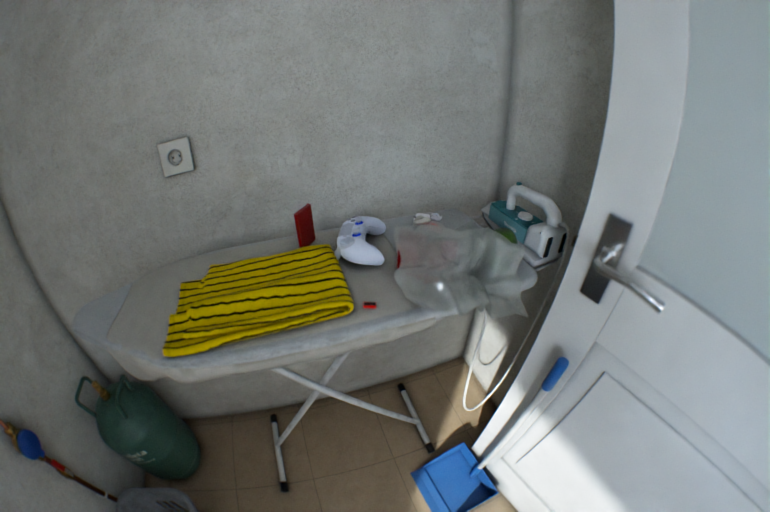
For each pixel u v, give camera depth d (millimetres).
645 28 198
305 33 517
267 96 561
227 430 975
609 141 313
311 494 784
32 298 426
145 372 360
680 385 250
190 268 569
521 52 651
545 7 511
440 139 759
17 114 258
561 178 652
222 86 512
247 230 699
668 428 260
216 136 561
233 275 536
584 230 391
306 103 600
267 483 798
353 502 768
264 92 554
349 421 1079
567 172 629
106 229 535
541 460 563
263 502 724
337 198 745
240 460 864
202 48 451
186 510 604
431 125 730
